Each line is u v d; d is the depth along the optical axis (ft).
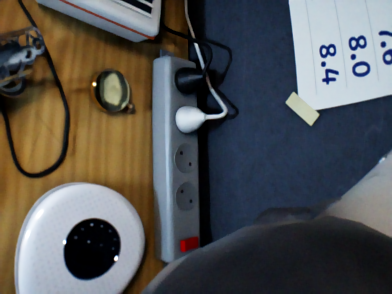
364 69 0.990
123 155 1.190
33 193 0.883
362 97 0.968
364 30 1.025
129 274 0.918
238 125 1.322
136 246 0.981
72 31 1.197
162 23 1.499
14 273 0.761
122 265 0.913
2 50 0.822
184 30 1.652
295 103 1.150
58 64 1.115
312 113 1.088
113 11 1.163
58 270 0.769
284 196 1.070
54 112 1.046
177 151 1.244
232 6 1.523
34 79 1.029
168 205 1.137
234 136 1.320
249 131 1.276
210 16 1.607
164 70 1.354
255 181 1.181
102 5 1.133
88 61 1.211
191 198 1.214
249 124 1.286
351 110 0.997
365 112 0.956
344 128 0.996
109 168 1.127
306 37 1.193
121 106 1.208
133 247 0.971
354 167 0.920
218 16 1.569
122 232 0.966
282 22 1.306
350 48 1.049
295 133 1.129
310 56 1.160
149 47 1.455
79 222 0.873
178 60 1.402
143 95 1.353
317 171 1.014
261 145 1.216
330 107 1.060
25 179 0.882
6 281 0.746
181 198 1.179
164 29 1.512
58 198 0.864
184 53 1.605
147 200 1.192
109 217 0.957
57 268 0.769
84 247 0.849
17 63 0.855
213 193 1.301
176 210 1.142
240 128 1.311
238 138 1.303
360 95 0.975
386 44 0.950
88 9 1.118
